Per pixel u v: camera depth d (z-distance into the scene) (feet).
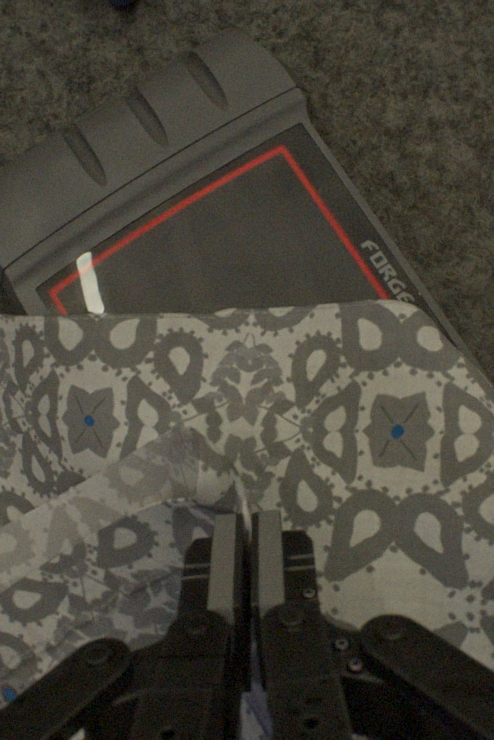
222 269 0.910
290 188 0.921
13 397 0.948
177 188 0.929
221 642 0.525
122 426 0.871
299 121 0.933
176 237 0.919
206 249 0.915
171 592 0.770
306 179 0.921
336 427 0.844
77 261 0.922
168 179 0.928
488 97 1.052
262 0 1.094
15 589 0.808
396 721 0.514
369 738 0.536
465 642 0.798
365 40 1.075
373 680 0.506
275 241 0.911
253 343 0.881
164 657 0.517
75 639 0.811
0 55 1.104
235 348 0.882
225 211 0.921
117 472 0.777
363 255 0.903
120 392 0.873
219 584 0.584
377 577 0.820
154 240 0.920
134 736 0.442
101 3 1.108
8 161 1.078
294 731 0.434
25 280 0.920
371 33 1.076
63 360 0.889
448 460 0.796
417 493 0.811
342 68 1.071
